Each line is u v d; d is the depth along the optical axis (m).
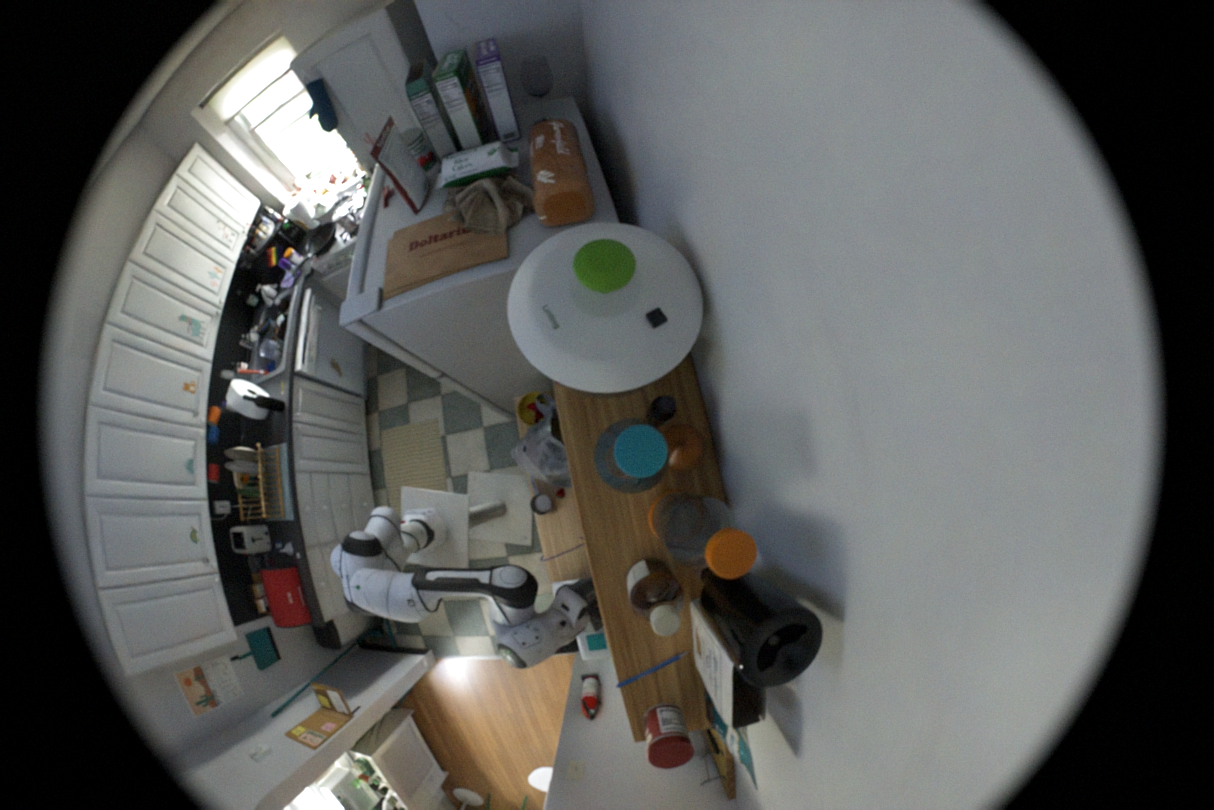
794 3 0.073
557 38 0.534
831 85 0.100
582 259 0.342
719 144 0.255
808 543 0.274
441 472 2.190
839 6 0.051
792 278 0.230
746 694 0.339
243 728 0.469
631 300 0.395
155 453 0.554
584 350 0.392
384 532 0.848
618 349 0.390
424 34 0.718
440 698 1.877
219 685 0.527
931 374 0.119
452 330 0.809
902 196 0.100
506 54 0.555
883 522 0.168
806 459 0.267
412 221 0.662
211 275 0.901
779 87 0.140
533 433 1.214
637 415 0.539
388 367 2.343
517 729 1.831
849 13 0.050
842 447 0.212
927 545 0.125
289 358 1.413
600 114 0.696
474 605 2.034
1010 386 0.069
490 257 0.618
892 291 0.133
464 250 0.623
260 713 0.661
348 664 1.552
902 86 0.060
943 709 0.073
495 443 2.225
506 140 0.692
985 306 0.075
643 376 0.399
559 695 1.899
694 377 0.548
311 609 1.169
